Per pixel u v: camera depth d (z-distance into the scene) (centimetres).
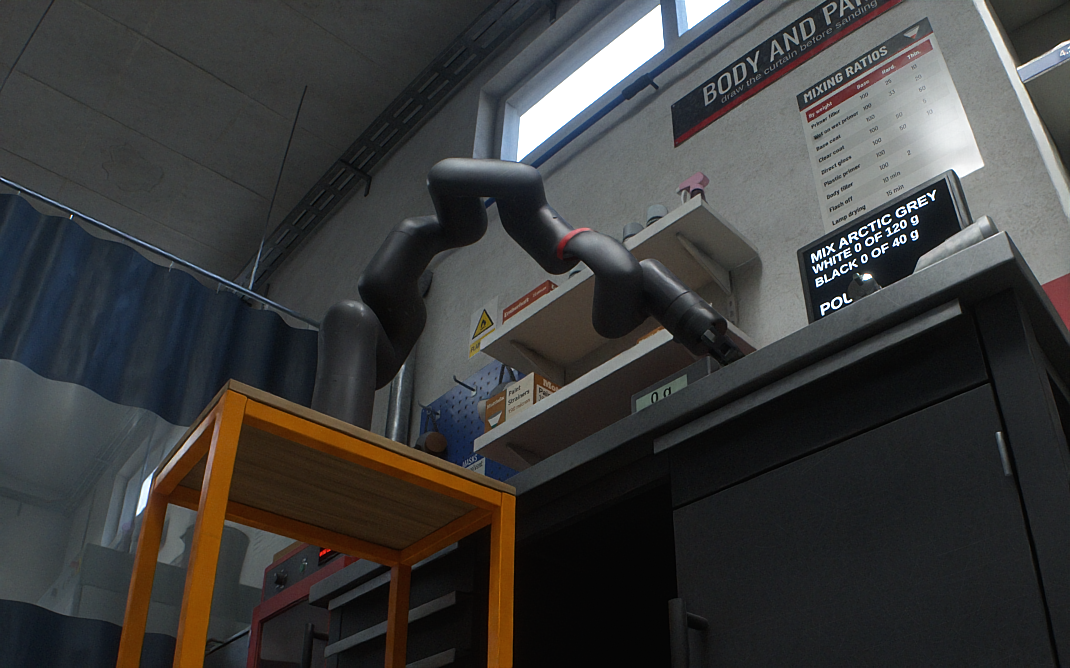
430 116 380.0
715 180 223.6
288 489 119.6
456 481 118.5
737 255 202.6
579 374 239.6
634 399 180.9
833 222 190.9
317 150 416.2
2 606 224.8
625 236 218.1
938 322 90.8
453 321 299.8
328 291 399.7
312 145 412.7
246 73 365.0
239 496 120.5
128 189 420.7
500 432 214.2
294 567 210.5
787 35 220.3
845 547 95.4
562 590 157.6
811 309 170.1
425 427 281.0
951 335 93.1
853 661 90.9
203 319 307.3
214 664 238.8
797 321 190.4
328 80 376.2
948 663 83.6
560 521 131.0
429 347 306.7
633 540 150.2
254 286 475.7
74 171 401.9
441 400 285.0
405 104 395.6
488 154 340.9
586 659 157.2
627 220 245.3
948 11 184.0
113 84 356.1
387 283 130.9
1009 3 159.7
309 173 430.3
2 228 246.0
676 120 243.0
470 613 139.7
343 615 169.7
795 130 208.0
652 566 162.2
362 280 130.9
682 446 117.0
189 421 291.0
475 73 360.0
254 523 123.7
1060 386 101.5
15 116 360.9
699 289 215.5
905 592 89.0
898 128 185.1
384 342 132.7
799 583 98.3
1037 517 81.3
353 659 162.3
